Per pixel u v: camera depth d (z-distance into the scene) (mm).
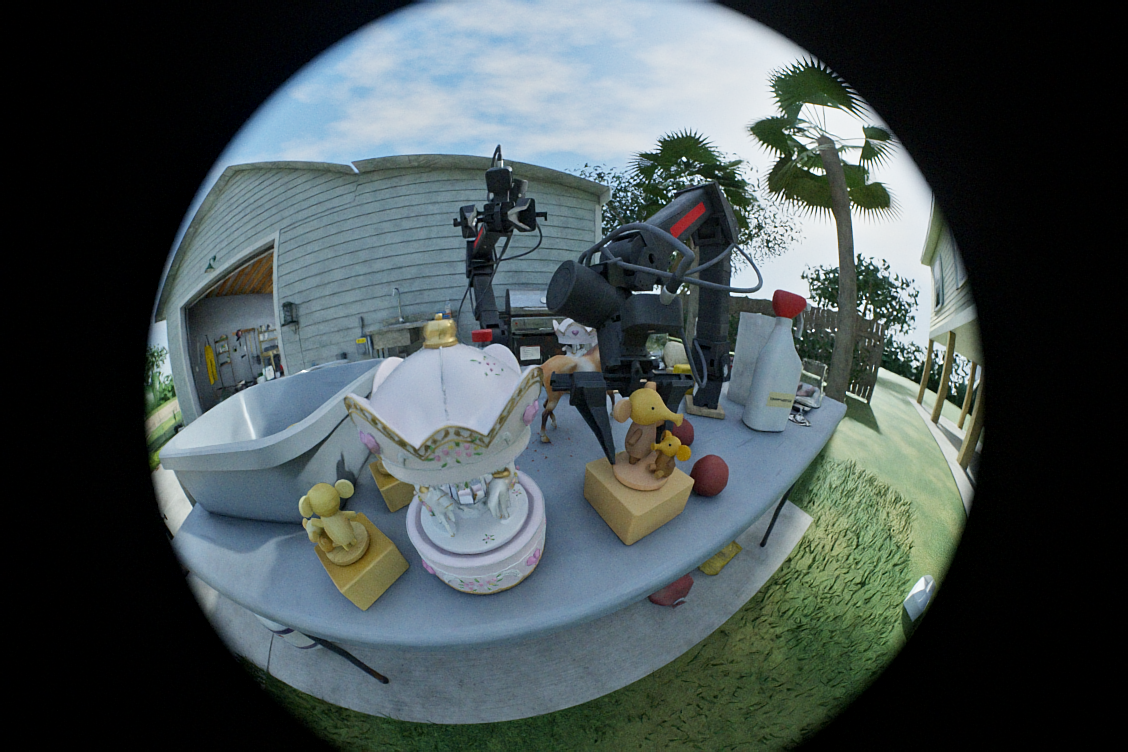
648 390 198
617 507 196
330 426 160
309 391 311
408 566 151
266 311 3331
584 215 2547
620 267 231
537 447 352
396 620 102
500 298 2623
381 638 85
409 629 99
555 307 241
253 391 234
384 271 2017
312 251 1495
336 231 1557
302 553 116
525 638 126
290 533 128
